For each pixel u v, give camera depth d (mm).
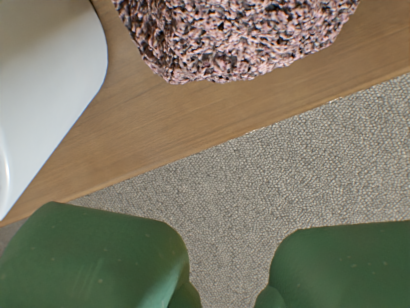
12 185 316
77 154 388
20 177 319
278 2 262
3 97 308
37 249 103
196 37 268
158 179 1481
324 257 104
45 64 324
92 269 101
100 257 102
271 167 1373
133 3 287
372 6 301
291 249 107
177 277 106
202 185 1447
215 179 1430
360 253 104
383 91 1238
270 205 1406
